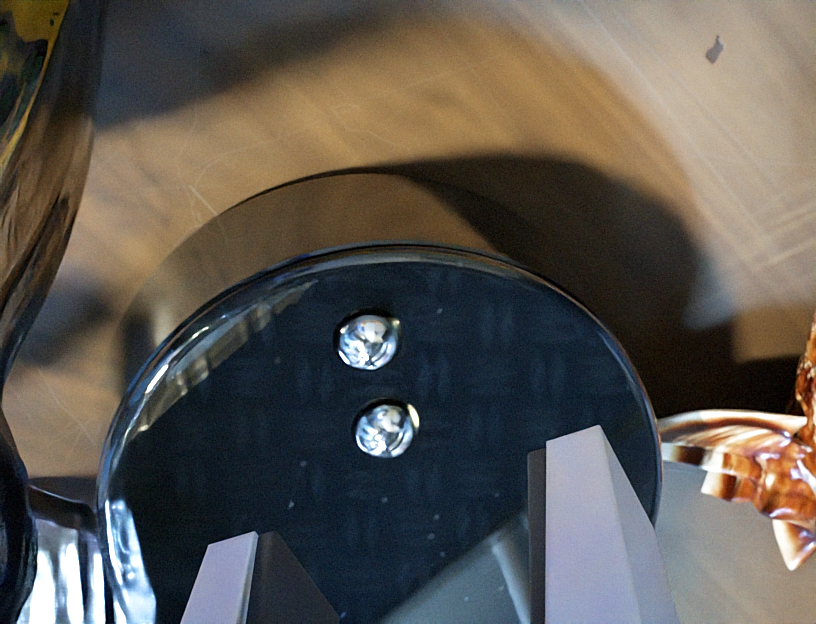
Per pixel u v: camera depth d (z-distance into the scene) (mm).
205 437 333
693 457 397
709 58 365
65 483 386
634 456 351
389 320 327
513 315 332
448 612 361
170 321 334
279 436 336
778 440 380
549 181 372
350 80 355
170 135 354
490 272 327
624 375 342
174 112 352
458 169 367
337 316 326
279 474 339
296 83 353
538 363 337
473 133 364
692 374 399
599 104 366
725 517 419
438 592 358
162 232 363
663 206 379
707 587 428
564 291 338
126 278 366
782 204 383
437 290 327
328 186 355
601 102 366
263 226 344
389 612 358
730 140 374
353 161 363
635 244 382
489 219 353
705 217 382
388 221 337
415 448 342
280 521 344
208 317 323
